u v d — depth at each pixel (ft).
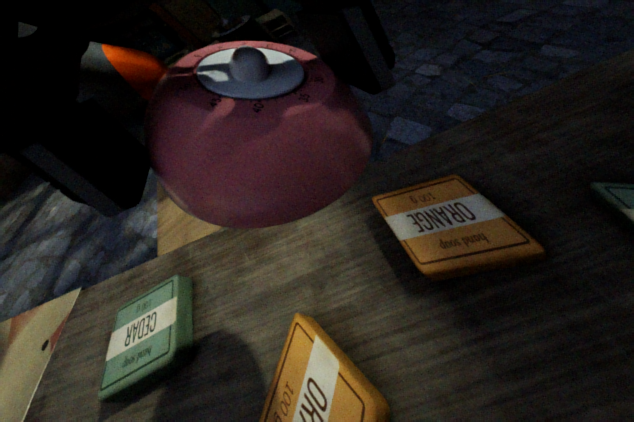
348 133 0.172
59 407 0.597
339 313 0.500
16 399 0.658
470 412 0.349
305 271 0.589
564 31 2.859
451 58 3.352
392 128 2.864
